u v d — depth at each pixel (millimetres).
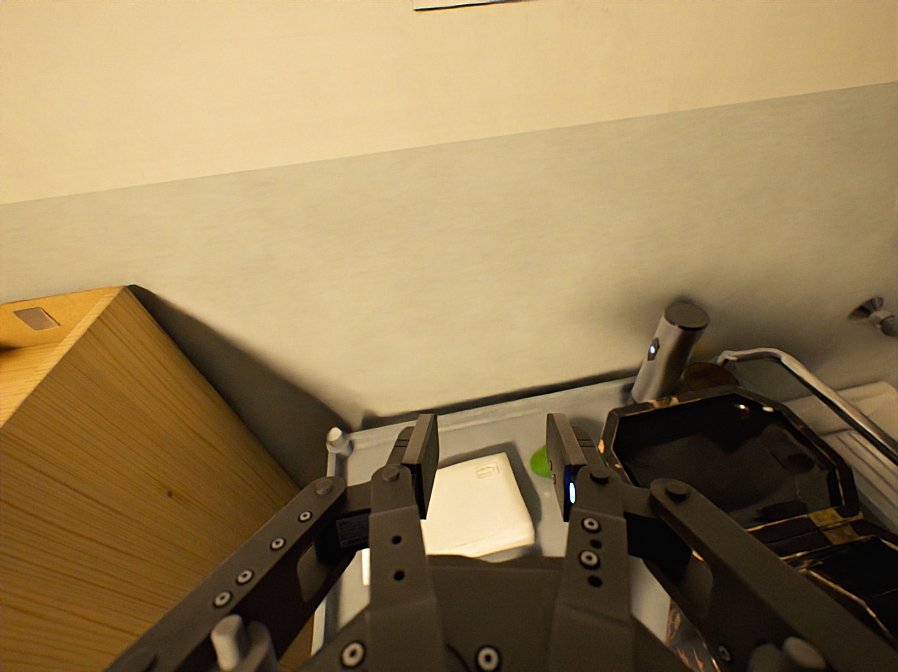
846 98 448
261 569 80
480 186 438
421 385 663
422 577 70
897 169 535
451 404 718
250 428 655
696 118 431
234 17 304
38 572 289
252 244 434
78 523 326
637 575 448
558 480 125
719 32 376
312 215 424
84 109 326
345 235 448
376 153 393
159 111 336
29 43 293
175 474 450
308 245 448
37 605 284
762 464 451
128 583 362
